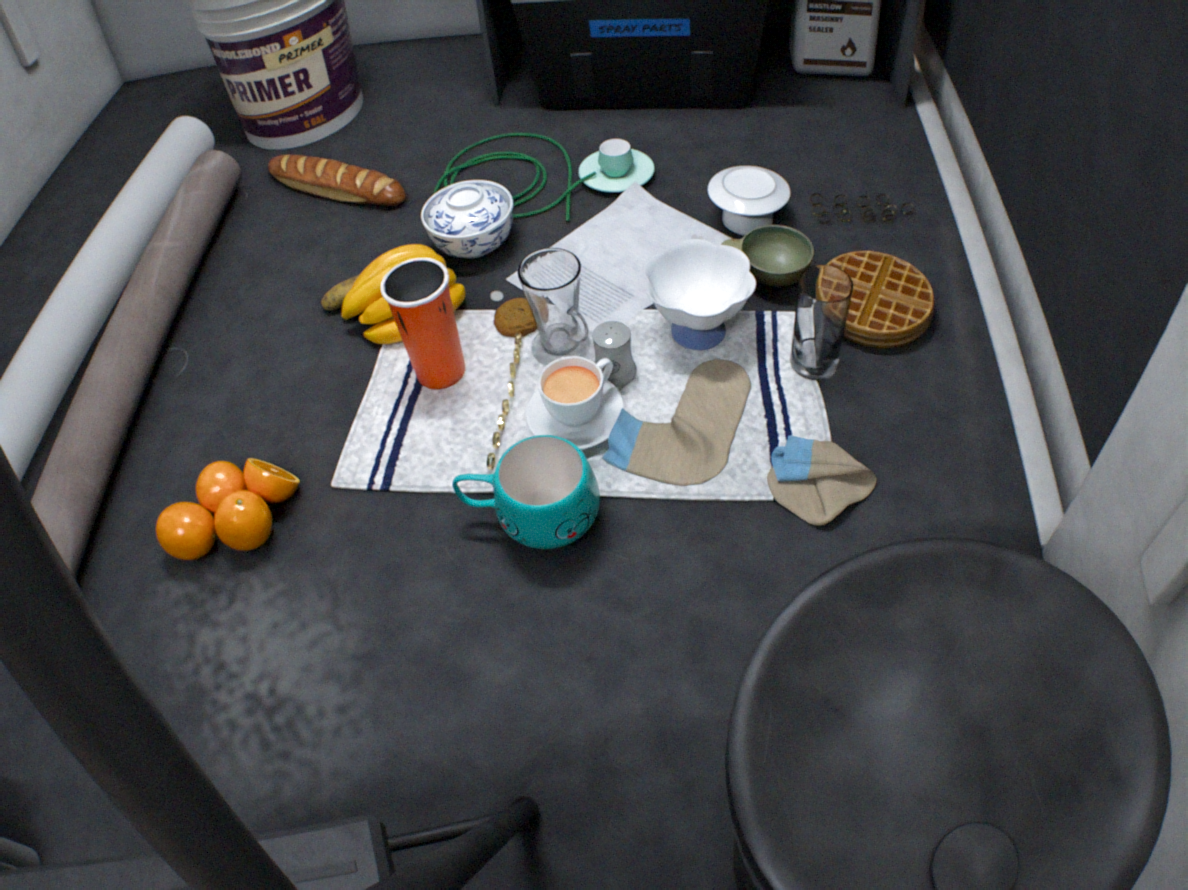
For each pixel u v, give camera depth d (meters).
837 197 1.413
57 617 0.148
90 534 1.106
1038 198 1.137
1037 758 0.513
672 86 1.593
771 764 0.535
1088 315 0.987
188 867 0.186
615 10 1.456
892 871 0.483
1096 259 0.955
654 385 1.213
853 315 1.223
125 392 1.203
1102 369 0.950
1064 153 1.028
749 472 1.115
